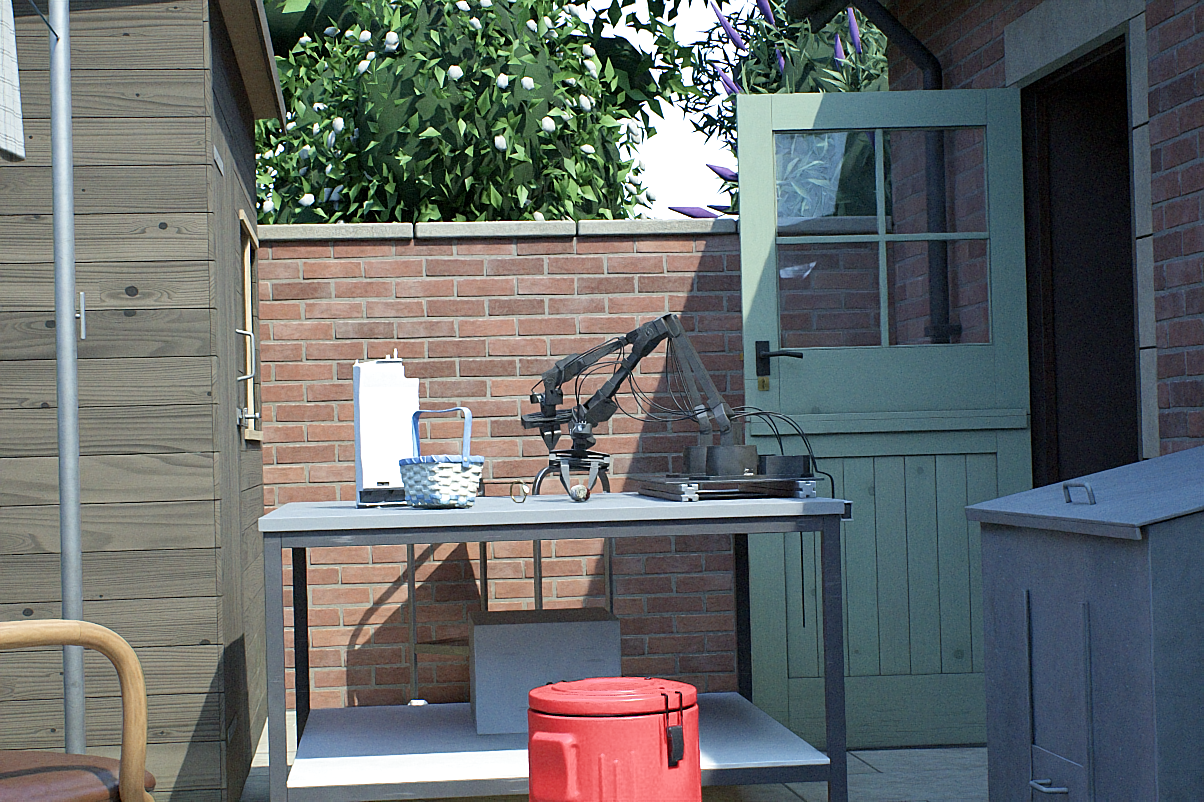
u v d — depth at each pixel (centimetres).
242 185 651.7
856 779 572.9
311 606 758.2
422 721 543.7
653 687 405.8
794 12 782.8
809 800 541.7
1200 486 393.8
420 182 829.6
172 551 506.9
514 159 845.6
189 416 508.0
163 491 506.9
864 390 626.3
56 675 503.1
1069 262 633.9
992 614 456.4
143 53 508.5
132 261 507.4
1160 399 529.0
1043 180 632.2
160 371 507.4
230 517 548.2
